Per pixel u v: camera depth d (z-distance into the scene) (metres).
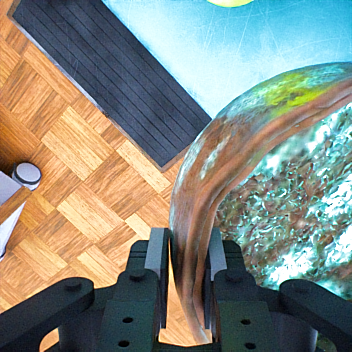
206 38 0.291
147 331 0.105
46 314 0.121
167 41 0.302
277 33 0.275
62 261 1.474
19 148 1.263
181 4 0.285
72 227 1.367
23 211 1.405
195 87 0.314
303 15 0.264
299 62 0.279
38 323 0.118
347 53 0.267
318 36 0.267
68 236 1.396
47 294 0.131
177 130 0.789
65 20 0.748
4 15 1.048
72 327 0.132
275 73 0.288
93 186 1.246
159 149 0.824
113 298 0.128
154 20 0.297
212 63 0.299
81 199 1.289
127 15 0.303
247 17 0.276
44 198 1.340
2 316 0.121
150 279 0.138
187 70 0.309
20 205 1.174
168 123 0.788
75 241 1.398
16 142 1.255
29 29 0.781
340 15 0.257
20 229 1.458
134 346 0.100
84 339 0.134
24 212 1.406
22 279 1.609
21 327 0.116
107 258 1.390
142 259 0.162
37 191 1.334
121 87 0.781
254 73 0.293
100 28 0.734
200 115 0.758
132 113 0.802
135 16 0.301
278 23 0.271
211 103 0.317
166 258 0.157
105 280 1.451
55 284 0.136
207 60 0.299
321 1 0.257
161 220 1.228
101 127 1.127
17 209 1.231
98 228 1.330
